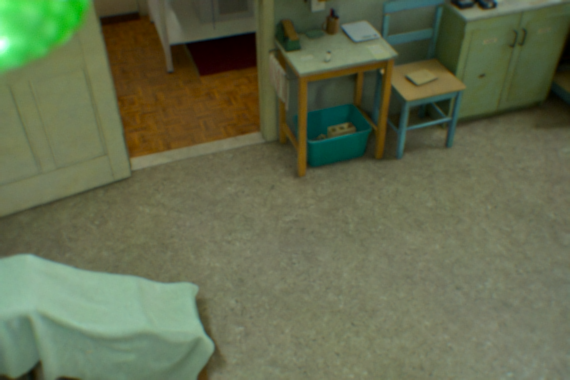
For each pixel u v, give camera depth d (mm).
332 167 3899
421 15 3897
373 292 3130
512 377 2756
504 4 3780
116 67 4889
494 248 3348
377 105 4093
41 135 3404
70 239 3451
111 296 2493
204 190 3750
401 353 2856
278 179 3818
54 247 3406
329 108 4009
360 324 2982
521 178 3787
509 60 3969
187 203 3663
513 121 4245
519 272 3217
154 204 3661
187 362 2624
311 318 3014
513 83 4104
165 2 5239
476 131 4165
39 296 2247
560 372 2773
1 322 2168
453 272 3223
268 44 3655
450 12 3801
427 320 2995
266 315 3032
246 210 3608
